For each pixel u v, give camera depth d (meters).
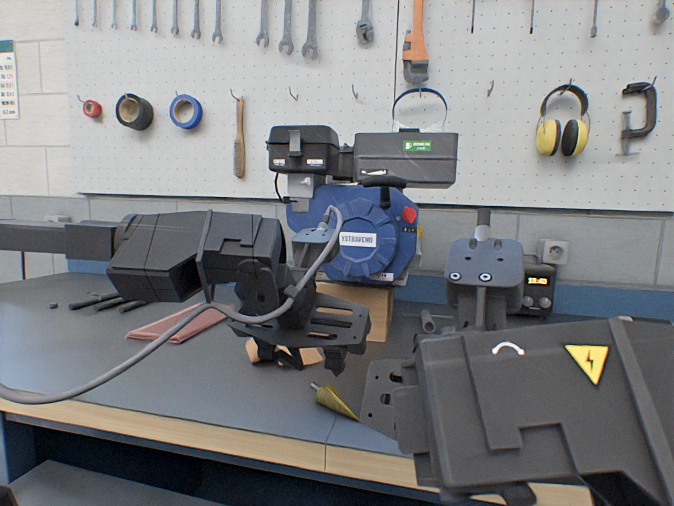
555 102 0.992
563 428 0.103
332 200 0.733
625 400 0.105
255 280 0.270
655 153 0.957
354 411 0.511
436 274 1.133
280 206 1.212
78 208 1.380
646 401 0.102
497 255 0.223
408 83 1.065
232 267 0.268
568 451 0.102
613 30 0.945
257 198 1.226
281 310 0.290
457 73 1.035
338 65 1.100
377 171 0.714
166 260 0.244
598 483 0.125
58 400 0.224
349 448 0.435
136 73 1.242
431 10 1.030
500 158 1.037
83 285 1.188
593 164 0.990
